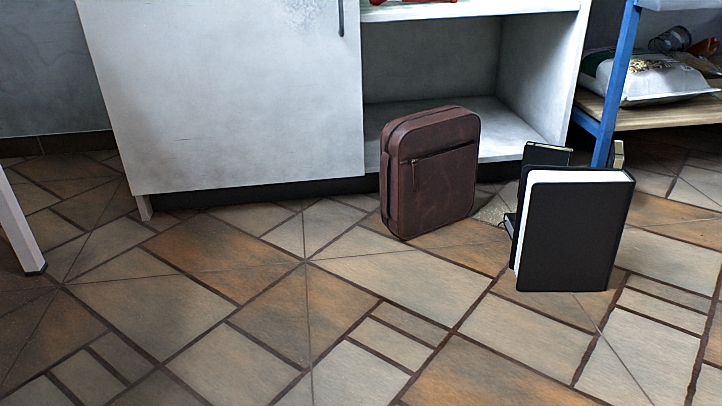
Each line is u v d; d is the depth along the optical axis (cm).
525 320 92.7
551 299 97.3
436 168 110.3
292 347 88.8
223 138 116.0
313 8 104.5
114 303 100.2
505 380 81.3
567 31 121.1
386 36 156.6
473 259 108.9
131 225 124.8
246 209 129.8
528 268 96.2
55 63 150.0
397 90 165.8
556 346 87.1
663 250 109.5
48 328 94.6
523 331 90.4
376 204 129.9
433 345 88.2
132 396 80.8
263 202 132.6
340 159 122.4
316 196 133.6
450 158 111.2
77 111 157.8
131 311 98.0
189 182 120.4
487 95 169.7
